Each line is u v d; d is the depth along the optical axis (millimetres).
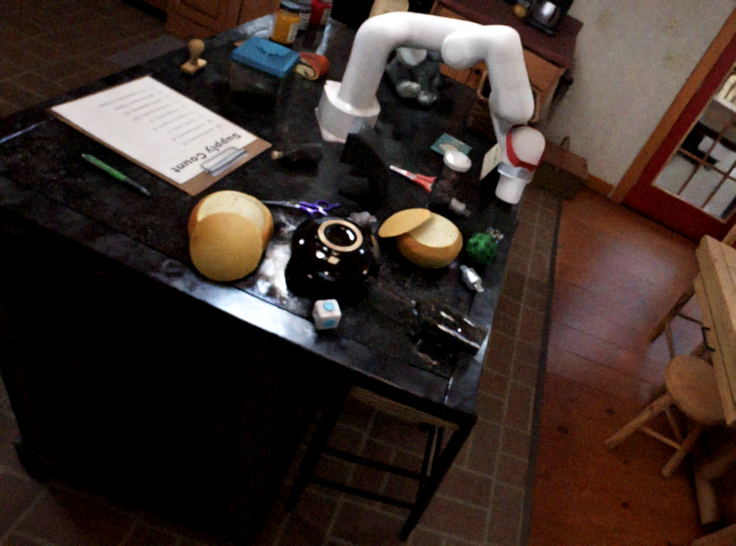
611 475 1901
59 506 953
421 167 1195
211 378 925
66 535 924
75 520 953
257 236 719
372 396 1004
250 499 998
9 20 1940
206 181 804
